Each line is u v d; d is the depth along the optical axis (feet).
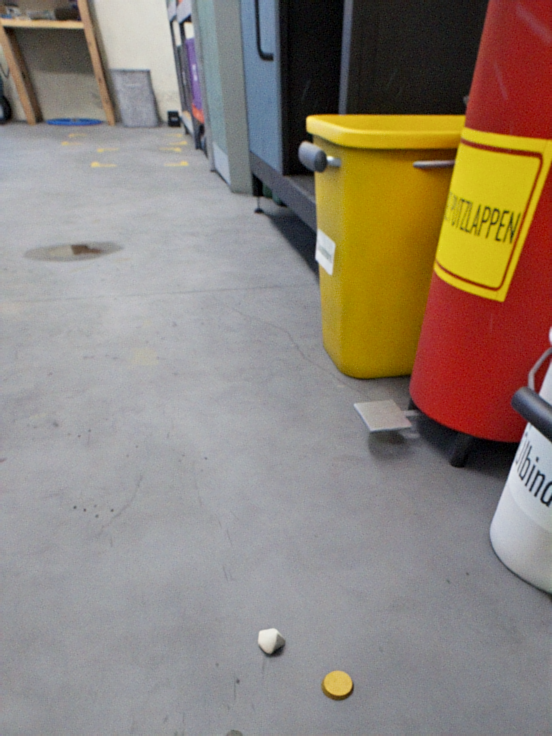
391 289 1.945
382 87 2.110
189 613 1.310
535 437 1.153
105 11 10.434
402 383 2.288
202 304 2.985
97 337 2.602
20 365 2.347
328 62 3.067
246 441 1.913
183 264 3.566
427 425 2.024
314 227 2.928
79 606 1.320
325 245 2.019
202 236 4.147
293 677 1.179
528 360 1.413
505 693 1.159
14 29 10.339
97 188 5.598
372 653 1.232
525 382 1.470
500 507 1.426
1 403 2.086
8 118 11.262
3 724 1.081
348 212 1.739
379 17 1.937
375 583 1.399
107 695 1.136
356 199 1.684
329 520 1.590
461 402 1.611
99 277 3.318
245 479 1.738
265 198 5.361
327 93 3.184
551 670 1.206
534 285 1.260
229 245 3.959
